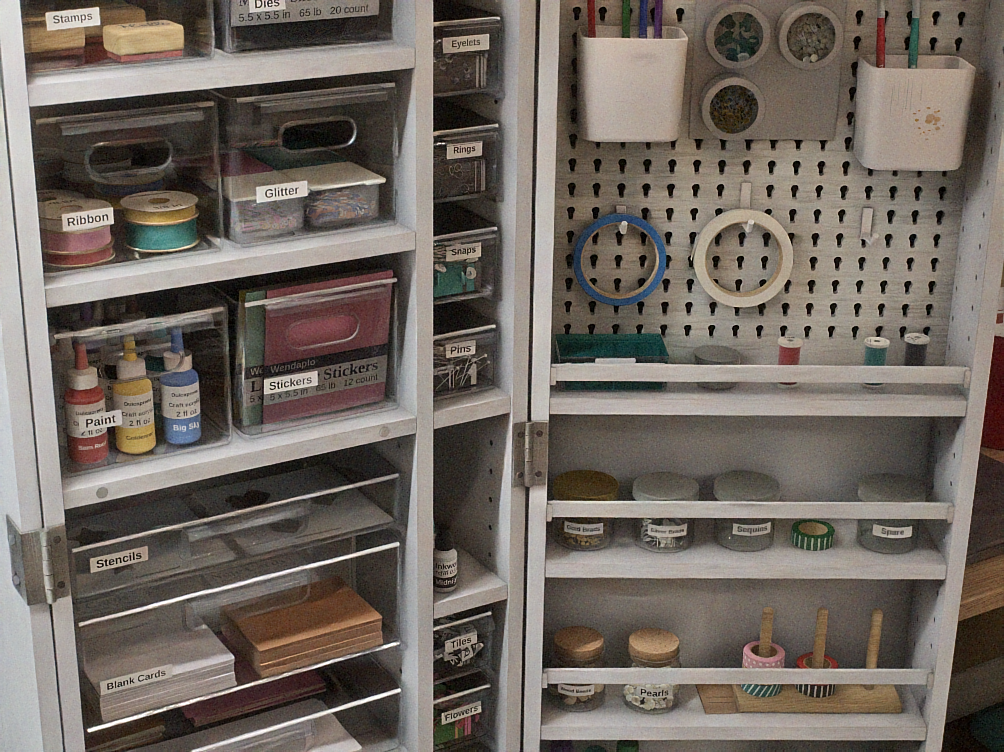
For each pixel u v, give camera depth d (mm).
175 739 1767
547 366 1677
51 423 1434
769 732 1838
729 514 1744
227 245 1513
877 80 1604
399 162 1567
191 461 1524
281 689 1870
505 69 1581
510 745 1830
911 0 1648
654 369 1685
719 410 1700
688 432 1830
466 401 1666
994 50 1622
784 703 1856
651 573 1765
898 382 1695
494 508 1753
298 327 1564
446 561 1723
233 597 1791
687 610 1909
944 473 1782
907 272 1748
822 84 1673
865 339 1723
